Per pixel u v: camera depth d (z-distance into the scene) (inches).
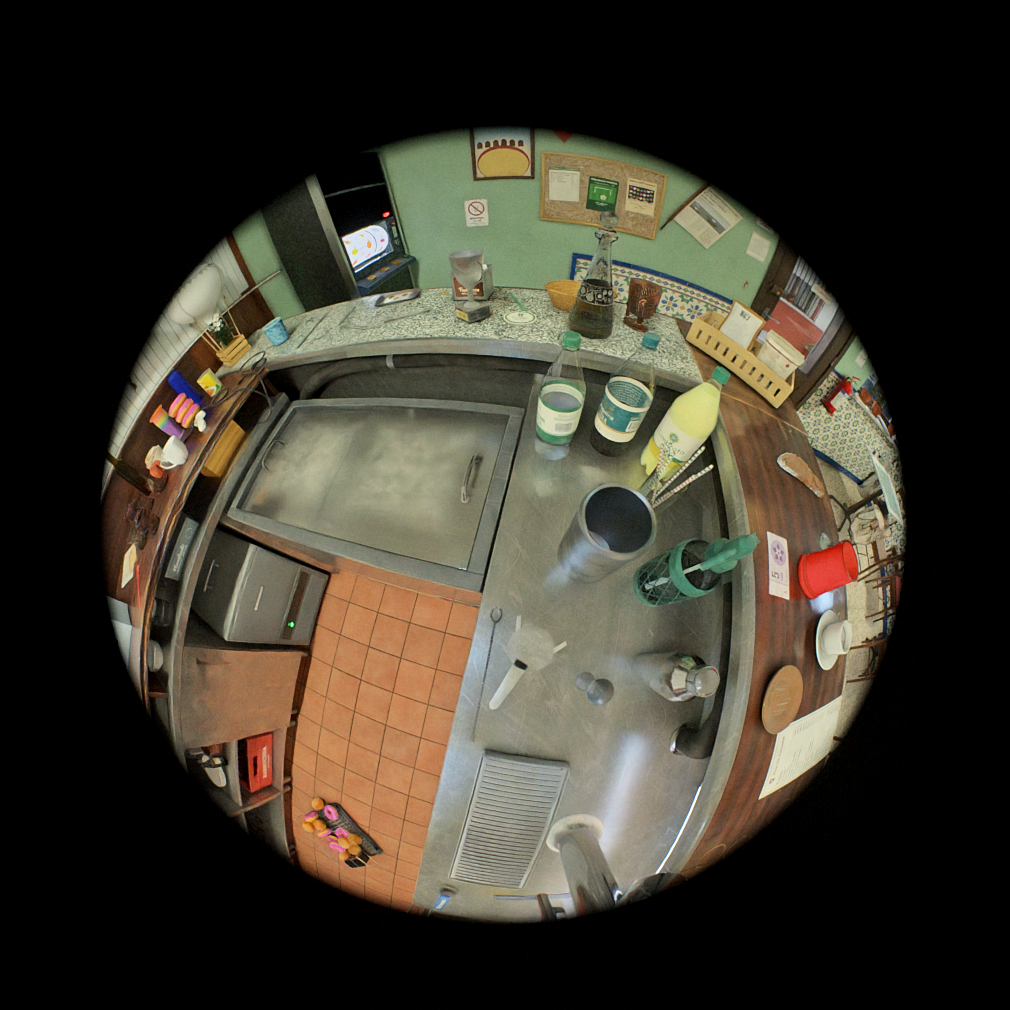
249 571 32.52
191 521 21.80
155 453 18.67
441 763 40.62
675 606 19.87
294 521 25.99
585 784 14.66
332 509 25.58
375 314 26.87
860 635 37.99
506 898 8.82
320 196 16.90
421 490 25.96
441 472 26.67
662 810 12.61
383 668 48.38
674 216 26.90
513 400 33.54
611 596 20.55
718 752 9.76
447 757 16.00
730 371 21.25
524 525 23.13
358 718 43.90
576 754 15.82
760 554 13.52
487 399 34.25
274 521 25.10
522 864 10.73
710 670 10.61
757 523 14.37
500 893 9.36
